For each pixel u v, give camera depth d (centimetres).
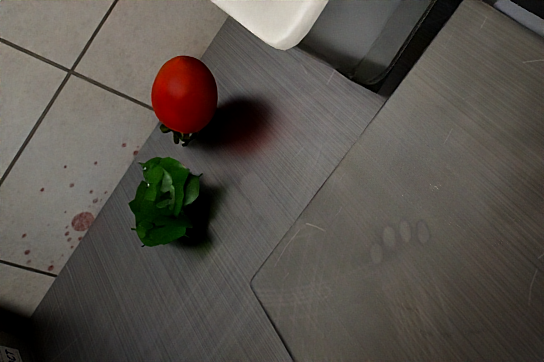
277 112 59.3
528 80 36.0
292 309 41.0
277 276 42.9
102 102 69.3
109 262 68.1
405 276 36.6
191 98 60.7
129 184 71.0
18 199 69.6
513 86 36.5
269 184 56.5
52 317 71.4
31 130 67.3
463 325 33.4
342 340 37.8
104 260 68.8
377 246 38.6
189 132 63.5
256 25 48.5
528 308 31.5
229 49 67.9
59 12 64.0
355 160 42.1
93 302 67.4
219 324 54.4
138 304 62.4
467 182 36.2
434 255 35.9
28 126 67.0
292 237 43.2
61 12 64.0
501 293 32.7
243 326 52.5
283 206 54.5
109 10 65.9
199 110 61.4
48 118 67.6
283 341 40.7
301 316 40.4
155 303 60.8
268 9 48.7
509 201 34.2
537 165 33.9
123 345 61.6
